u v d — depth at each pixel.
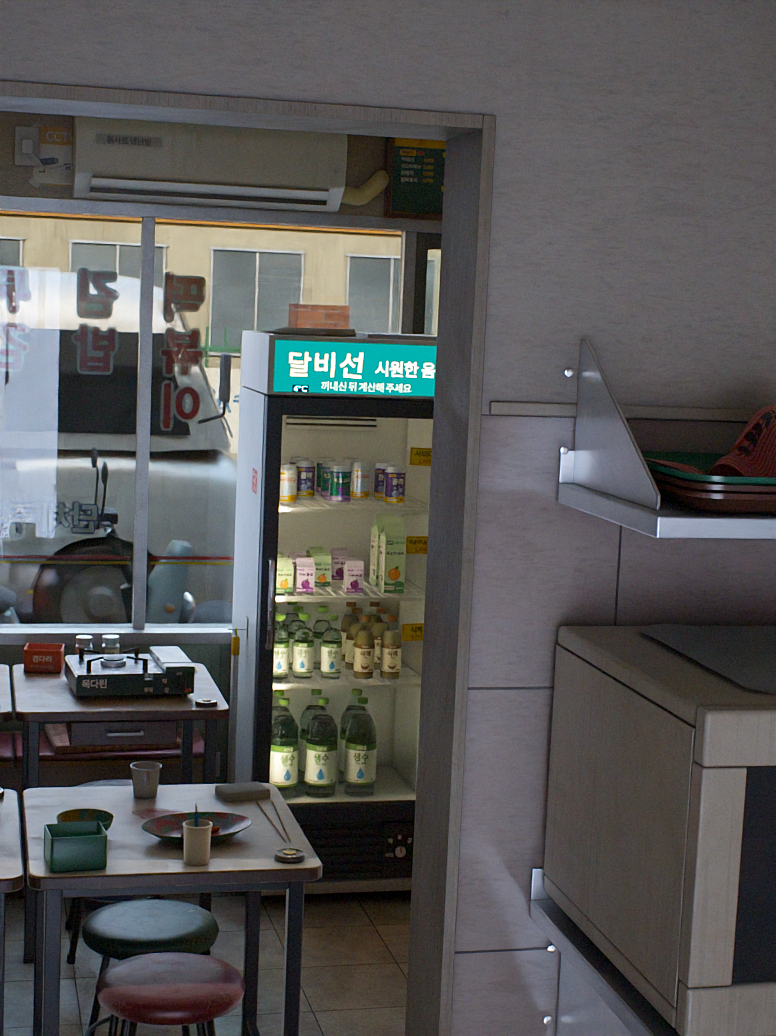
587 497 1.471
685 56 1.524
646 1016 1.335
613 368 1.547
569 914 1.507
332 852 5.305
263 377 5.102
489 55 1.483
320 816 5.247
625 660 1.401
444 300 1.600
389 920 5.188
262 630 5.129
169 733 4.721
